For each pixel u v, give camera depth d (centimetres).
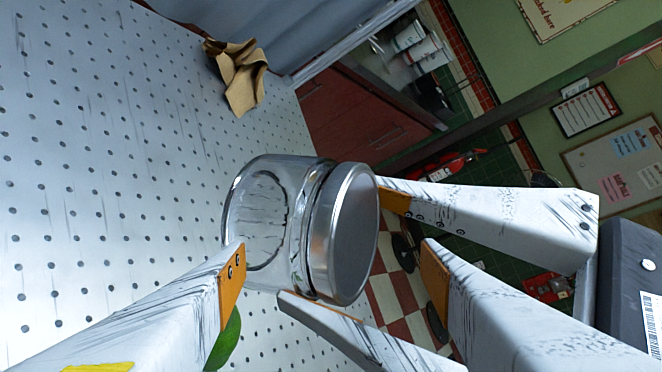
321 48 89.8
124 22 59.1
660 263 19.2
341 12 81.0
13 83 42.0
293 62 90.1
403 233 348.5
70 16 51.7
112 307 40.3
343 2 79.7
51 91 45.1
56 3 50.8
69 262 38.9
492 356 9.7
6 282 34.2
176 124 58.6
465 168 346.0
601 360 8.1
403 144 216.1
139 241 45.8
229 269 14.4
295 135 85.8
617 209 290.0
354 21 84.7
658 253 19.5
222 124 67.3
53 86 45.5
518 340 8.9
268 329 56.2
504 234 21.6
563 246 20.6
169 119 57.9
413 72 199.6
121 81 53.8
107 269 41.5
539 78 197.6
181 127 59.2
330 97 146.4
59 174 41.8
